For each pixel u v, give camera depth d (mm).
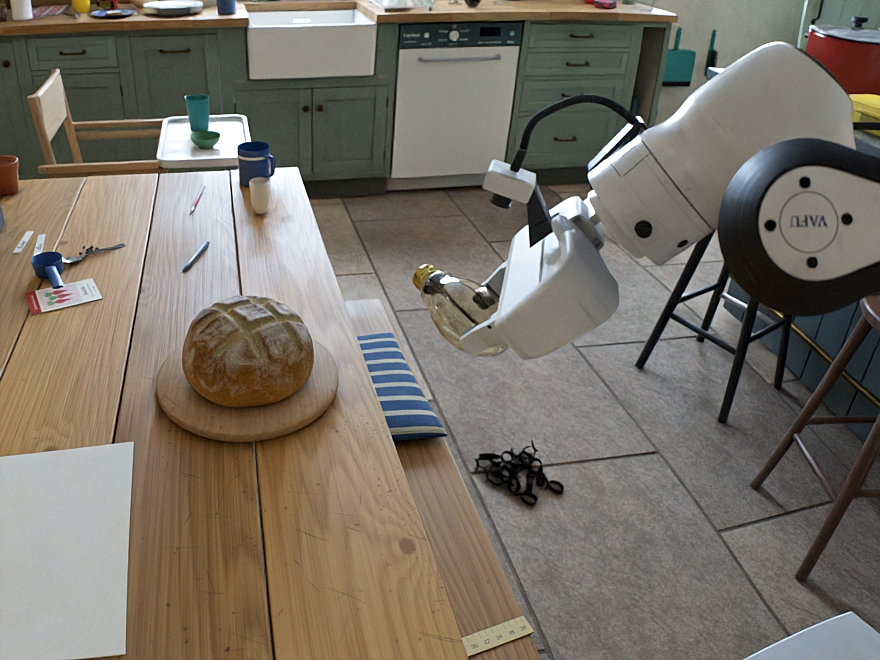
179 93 3221
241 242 1412
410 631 655
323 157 3444
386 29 3190
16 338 1109
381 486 821
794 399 2094
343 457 864
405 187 3664
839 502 1400
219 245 1401
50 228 1480
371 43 3189
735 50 4056
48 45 3047
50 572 714
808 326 2108
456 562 1080
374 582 705
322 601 686
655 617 1449
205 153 1966
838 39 1845
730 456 1889
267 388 896
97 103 3198
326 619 668
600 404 2113
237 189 1674
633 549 1626
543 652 1401
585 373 2253
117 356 1060
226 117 2260
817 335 2064
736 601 1456
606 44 3343
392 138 3481
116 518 779
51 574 711
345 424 918
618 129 3564
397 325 2514
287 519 778
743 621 1404
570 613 1480
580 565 1594
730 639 1368
